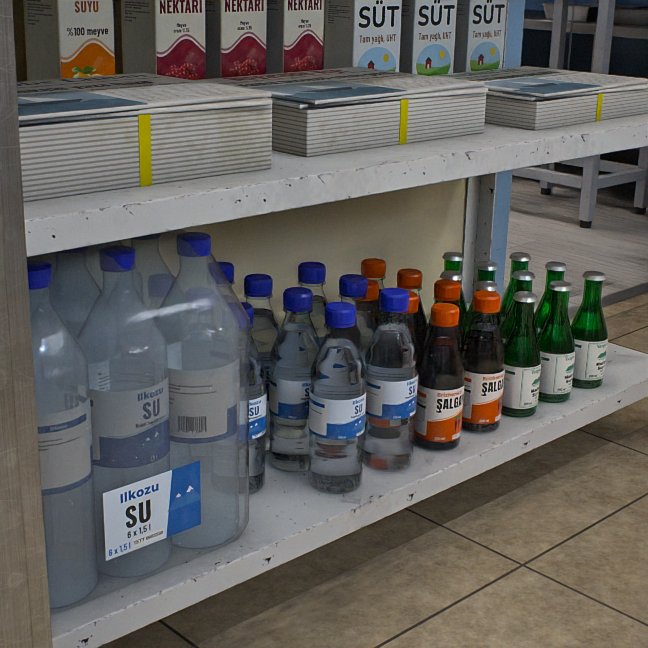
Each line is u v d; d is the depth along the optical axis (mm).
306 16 1410
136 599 1047
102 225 911
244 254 1586
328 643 1191
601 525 1454
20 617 678
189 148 1015
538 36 4183
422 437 1374
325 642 1193
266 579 1310
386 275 1809
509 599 1281
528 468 1612
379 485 1285
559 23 3294
